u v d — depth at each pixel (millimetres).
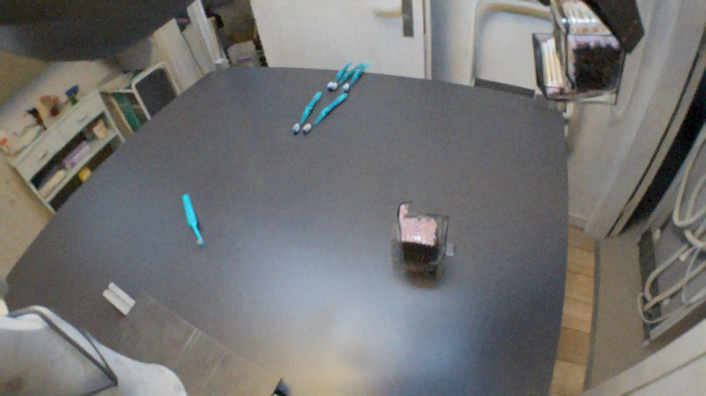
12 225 1692
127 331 440
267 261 547
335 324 457
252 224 607
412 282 485
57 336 210
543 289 437
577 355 1053
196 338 425
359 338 438
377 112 795
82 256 613
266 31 1387
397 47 1086
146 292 531
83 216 708
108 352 286
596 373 980
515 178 592
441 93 822
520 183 582
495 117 727
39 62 1554
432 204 579
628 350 994
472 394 361
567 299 1222
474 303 445
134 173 790
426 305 456
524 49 1033
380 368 405
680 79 716
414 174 635
